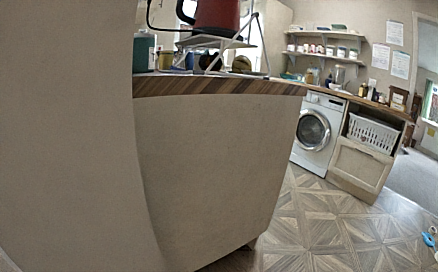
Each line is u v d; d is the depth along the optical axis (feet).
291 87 1.810
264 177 2.119
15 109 0.390
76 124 0.652
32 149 0.508
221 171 1.620
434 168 6.713
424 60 6.934
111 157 0.826
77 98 0.617
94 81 0.645
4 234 0.341
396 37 3.488
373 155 3.858
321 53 5.964
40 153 0.546
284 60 7.453
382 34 3.904
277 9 6.080
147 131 1.071
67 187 0.691
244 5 6.590
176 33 6.302
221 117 1.396
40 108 0.496
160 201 1.323
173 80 1.053
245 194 2.008
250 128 1.645
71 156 0.674
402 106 3.104
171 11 5.401
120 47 0.661
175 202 1.422
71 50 0.512
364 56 4.783
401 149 9.675
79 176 0.729
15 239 0.417
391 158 3.448
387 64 4.129
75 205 0.744
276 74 7.462
